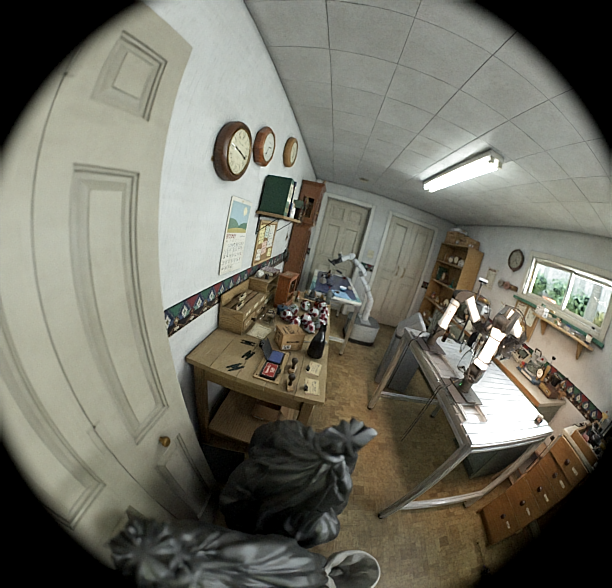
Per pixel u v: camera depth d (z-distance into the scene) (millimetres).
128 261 357
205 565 128
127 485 262
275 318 1484
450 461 601
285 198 1264
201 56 331
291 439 491
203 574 109
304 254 2704
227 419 1182
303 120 1369
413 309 3835
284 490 406
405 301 3827
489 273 2240
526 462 804
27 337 124
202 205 728
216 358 928
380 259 3665
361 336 2984
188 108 429
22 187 83
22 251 111
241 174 848
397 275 3702
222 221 926
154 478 365
